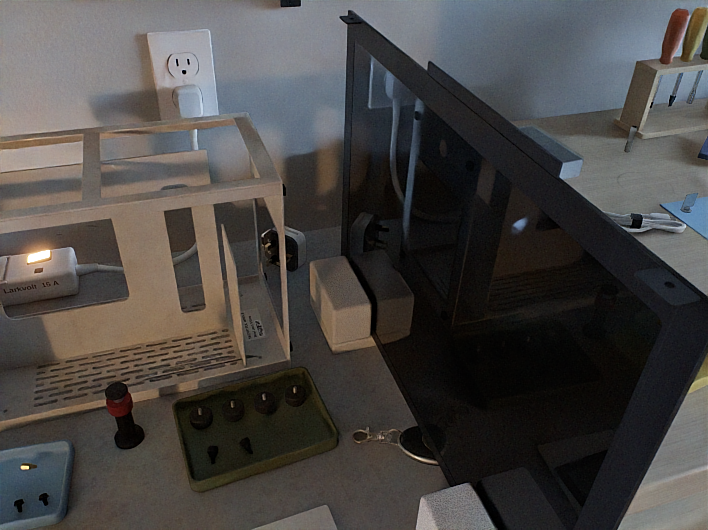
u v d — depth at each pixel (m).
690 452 0.445
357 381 0.613
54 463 0.524
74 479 0.516
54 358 0.621
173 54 0.713
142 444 0.546
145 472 0.523
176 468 0.527
